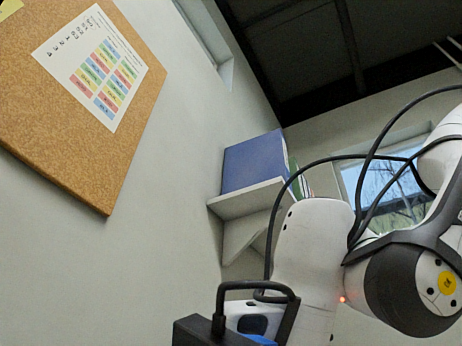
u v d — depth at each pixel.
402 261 0.225
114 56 0.617
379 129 2.050
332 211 0.312
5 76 0.355
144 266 0.541
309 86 2.711
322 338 0.273
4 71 0.354
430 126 1.932
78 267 0.409
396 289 0.220
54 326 0.341
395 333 1.241
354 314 1.382
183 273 0.646
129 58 0.671
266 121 2.031
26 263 0.336
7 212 0.331
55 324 0.344
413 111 2.001
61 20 0.485
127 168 0.559
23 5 0.398
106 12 0.628
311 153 2.222
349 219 0.326
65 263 0.391
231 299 0.809
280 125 2.546
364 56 2.467
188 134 0.878
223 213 0.877
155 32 0.870
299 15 2.189
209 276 0.742
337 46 2.395
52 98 0.432
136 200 0.579
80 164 0.453
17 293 0.310
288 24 2.242
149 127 0.698
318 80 2.661
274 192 0.797
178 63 0.964
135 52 0.703
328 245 0.296
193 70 1.070
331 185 1.944
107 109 0.551
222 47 1.677
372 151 0.351
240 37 2.114
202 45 1.628
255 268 1.039
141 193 0.599
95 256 0.445
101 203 0.472
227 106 1.316
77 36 0.518
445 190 0.277
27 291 0.324
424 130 1.962
